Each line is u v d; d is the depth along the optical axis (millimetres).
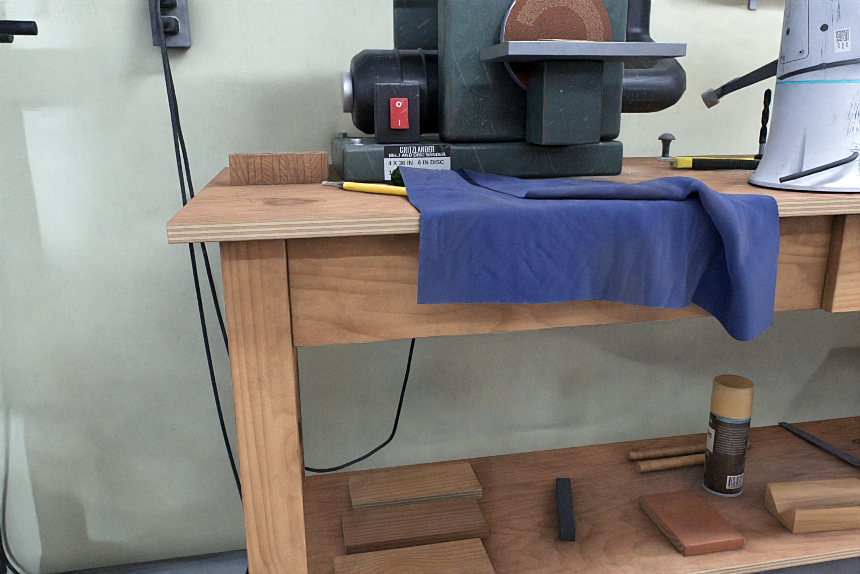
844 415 1678
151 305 1283
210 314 1309
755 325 760
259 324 703
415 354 1413
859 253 810
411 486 1179
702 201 709
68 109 1173
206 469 1386
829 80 772
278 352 714
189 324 1306
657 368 1538
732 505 1150
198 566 1394
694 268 745
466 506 1119
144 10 1158
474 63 915
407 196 789
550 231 692
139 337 1293
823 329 1601
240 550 1442
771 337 1578
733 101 1412
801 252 817
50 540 1359
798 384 1627
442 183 768
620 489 1200
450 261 680
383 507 1143
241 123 1234
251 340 705
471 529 1059
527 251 691
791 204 745
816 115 786
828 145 785
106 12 1147
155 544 1405
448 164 932
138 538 1394
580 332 1476
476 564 978
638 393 1544
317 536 1076
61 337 1265
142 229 1246
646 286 720
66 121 1177
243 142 1242
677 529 1055
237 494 1413
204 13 1177
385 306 731
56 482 1332
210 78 1205
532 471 1261
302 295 710
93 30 1150
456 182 771
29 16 1127
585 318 782
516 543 1055
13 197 1190
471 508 1114
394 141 940
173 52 1183
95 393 1303
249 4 1187
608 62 951
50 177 1194
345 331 729
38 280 1232
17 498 1324
